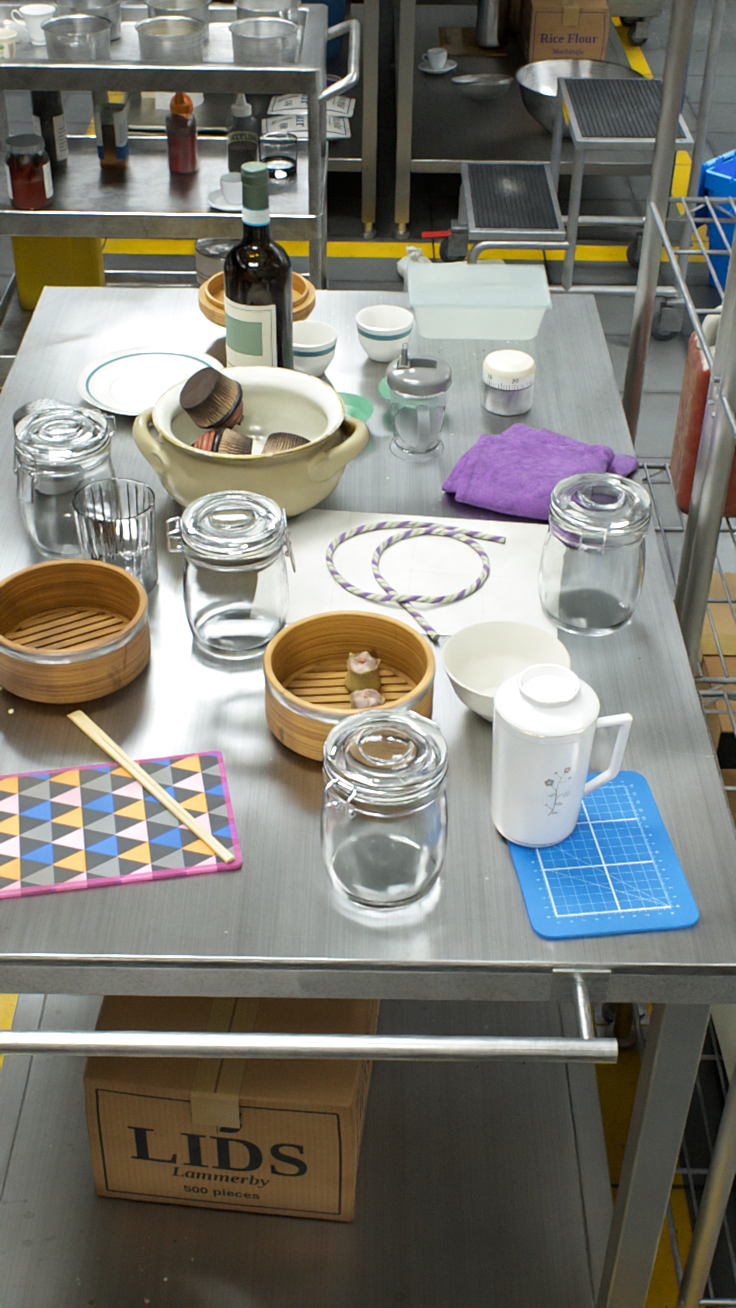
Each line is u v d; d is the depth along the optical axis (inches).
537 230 144.13
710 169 154.65
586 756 47.77
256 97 180.35
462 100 180.39
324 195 126.16
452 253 163.01
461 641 55.51
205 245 133.72
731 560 120.15
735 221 76.76
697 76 216.90
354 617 55.82
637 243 162.57
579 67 175.04
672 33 70.89
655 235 76.50
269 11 121.45
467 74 188.20
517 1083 70.36
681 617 66.50
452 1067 71.02
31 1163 66.74
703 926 47.31
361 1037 44.56
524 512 65.25
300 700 51.75
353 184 182.48
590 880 48.63
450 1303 61.87
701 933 47.08
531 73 173.37
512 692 47.43
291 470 62.78
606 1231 64.50
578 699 47.13
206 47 123.17
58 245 134.72
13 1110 68.89
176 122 131.31
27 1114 68.72
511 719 46.79
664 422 137.53
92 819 50.52
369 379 75.53
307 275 142.82
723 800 51.82
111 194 127.69
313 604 60.43
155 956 46.10
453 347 78.40
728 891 48.49
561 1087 70.21
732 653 80.42
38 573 58.01
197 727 54.49
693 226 72.99
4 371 129.72
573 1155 67.38
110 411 72.65
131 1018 63.14
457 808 51.35
